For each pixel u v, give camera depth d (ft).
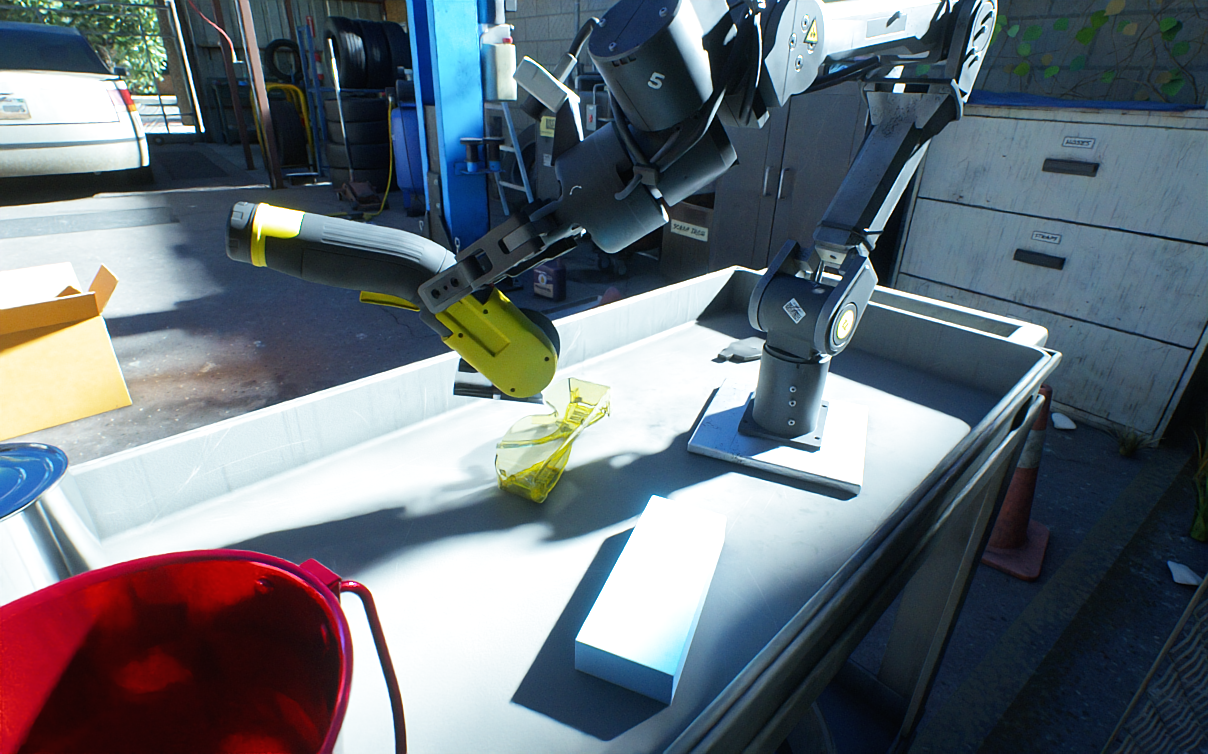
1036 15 8.758
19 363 6.219
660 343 2.718
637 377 2.402
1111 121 6.423
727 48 1.153
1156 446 6.457
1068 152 6.776
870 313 2.646
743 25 1.133
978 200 7.619
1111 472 6.351
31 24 18.283
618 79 1.085
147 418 6.793
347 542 1.518
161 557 0.817
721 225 9.728
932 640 2.866
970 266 7.876
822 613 1.087
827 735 2.765
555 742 1.076
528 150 17.371
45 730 0.781
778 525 1.621
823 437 1.964
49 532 1.144
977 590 4.803
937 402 2.281
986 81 9.442
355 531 1.555
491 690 1.164
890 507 1.704
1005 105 6.989
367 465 1.816
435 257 1.379
